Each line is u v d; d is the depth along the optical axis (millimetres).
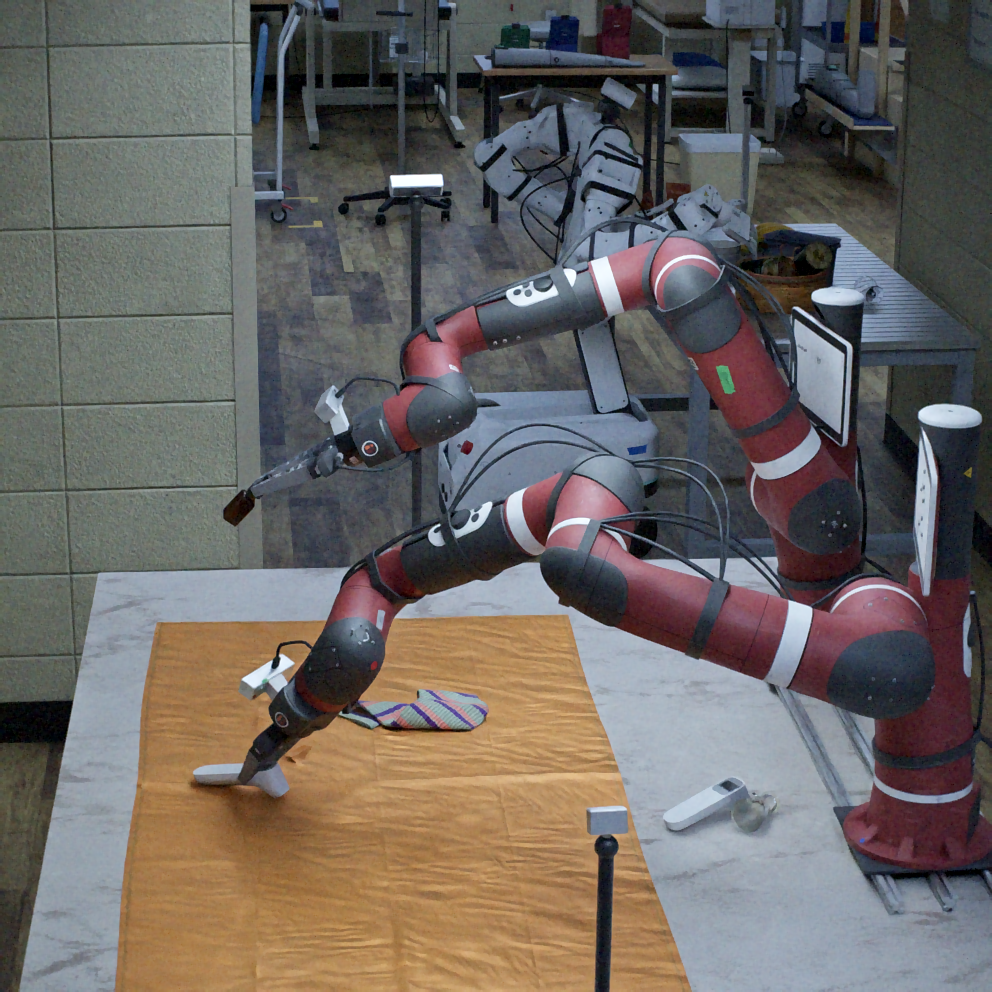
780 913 3082
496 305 3542
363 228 11069
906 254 7603
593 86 15292
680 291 3382
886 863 3160
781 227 7066
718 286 3383
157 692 3752
